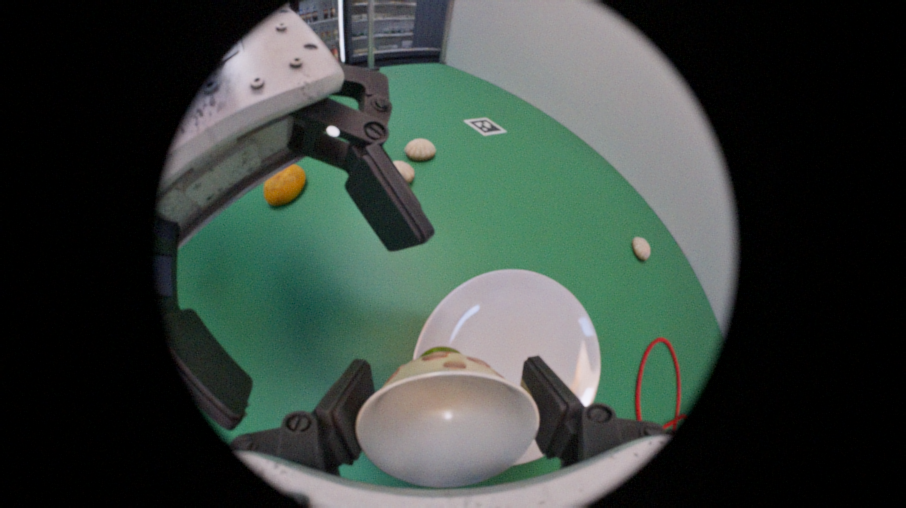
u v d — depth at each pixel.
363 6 1.464
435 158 0.324
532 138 0.421
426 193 0.281
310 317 0.180
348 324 0.184
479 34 0.528
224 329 0.145
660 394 0.159
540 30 0.364
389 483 0.107
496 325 0.197
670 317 0.231
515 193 0.307
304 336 0.169
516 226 0.273
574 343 0.190
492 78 0.631
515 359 0.181
